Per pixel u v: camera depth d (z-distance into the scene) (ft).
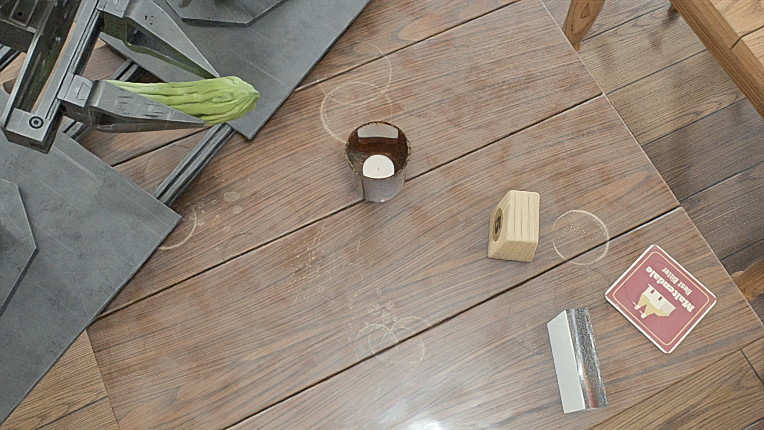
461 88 2.835
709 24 3.277
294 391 2.393
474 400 2.390
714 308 2.520
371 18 2.952
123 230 2.501
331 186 2.670
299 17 2.844
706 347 2.468
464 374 2.421
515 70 2.869
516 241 2.348
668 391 4.780
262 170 2.690
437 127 2.769
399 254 2.576
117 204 2.537
